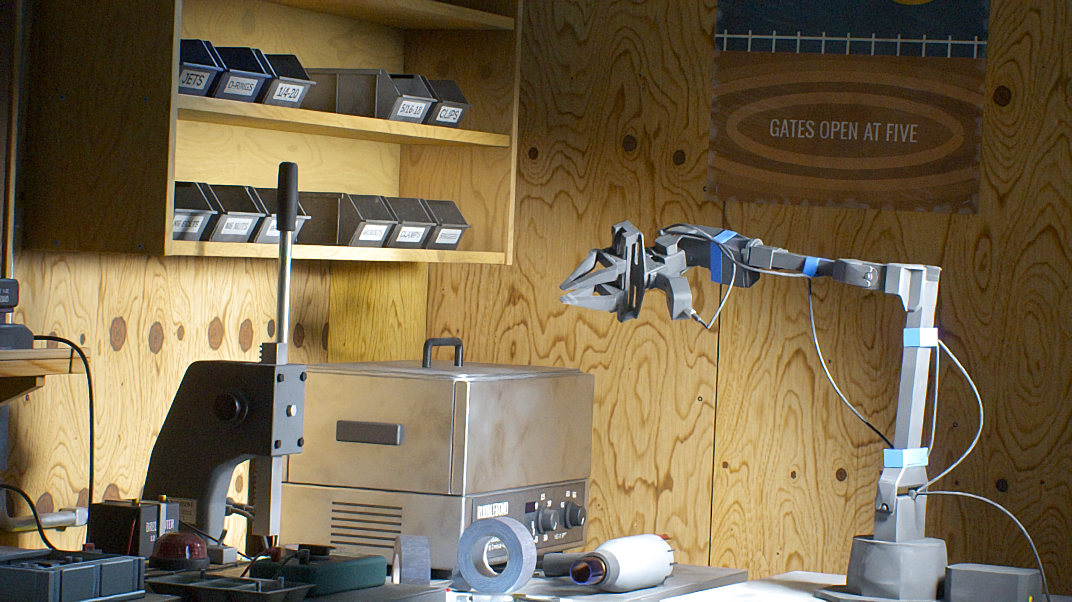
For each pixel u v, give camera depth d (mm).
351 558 3272
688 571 4340
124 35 3594
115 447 3873
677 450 4553
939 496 4385
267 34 4175
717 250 4031
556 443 4355
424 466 4088
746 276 4032
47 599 2808
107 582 2903
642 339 4577
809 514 4466
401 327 4642
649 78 4574
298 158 4277
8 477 3645
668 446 4559
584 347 4616
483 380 4111
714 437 4534
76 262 3767
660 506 4563
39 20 3643
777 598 3878
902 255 4410
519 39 4511
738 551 4512
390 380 4110
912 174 4403
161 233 3572
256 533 3566
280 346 3562
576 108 4623
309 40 4292
